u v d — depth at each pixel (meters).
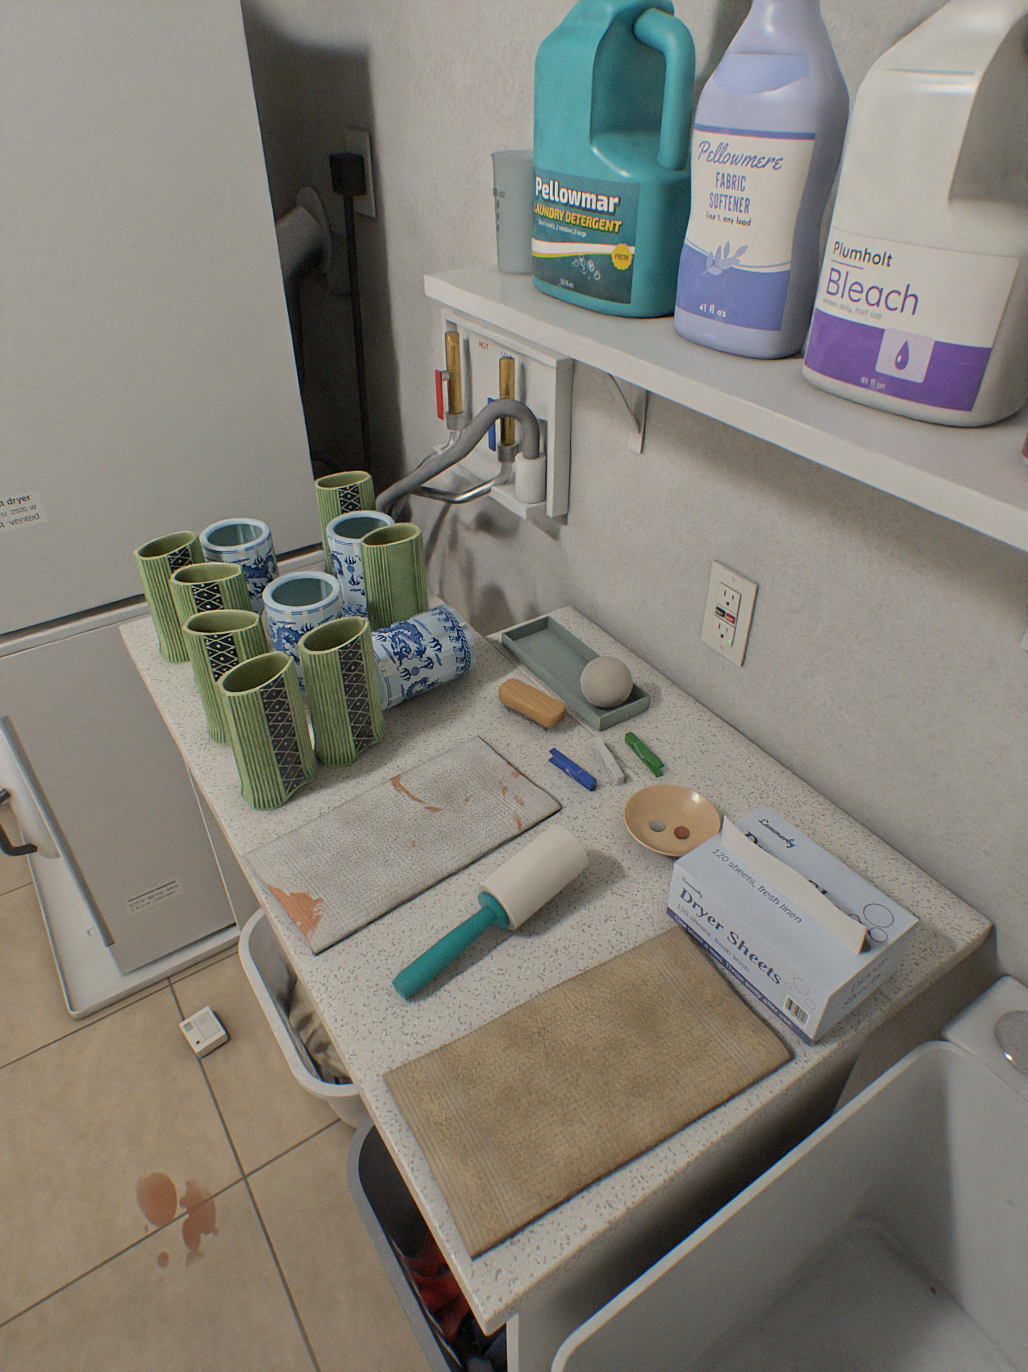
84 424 1.228
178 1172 1.516
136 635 1.263
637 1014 0.764
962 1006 0.928
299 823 0.963
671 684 1.163
